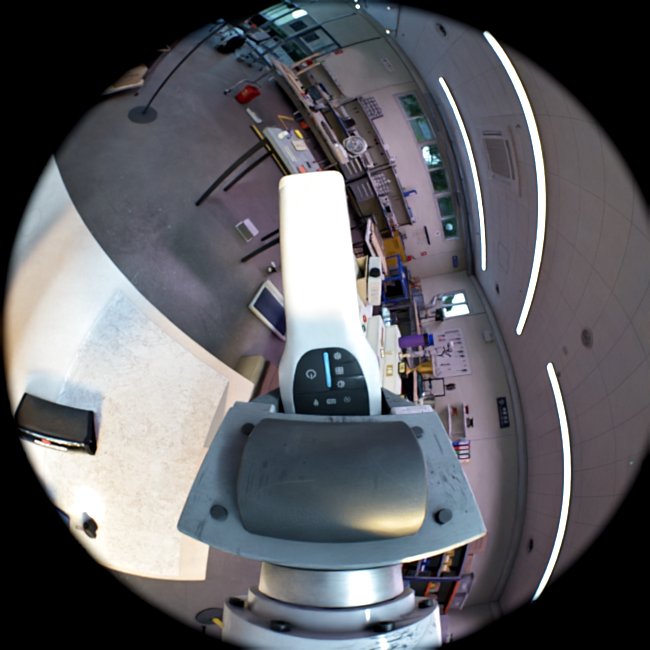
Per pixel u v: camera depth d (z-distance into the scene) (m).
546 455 1.272
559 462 0.935
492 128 1.031
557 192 0.718
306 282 0.104
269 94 1.623
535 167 0.826
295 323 0.106
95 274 0.157
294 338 0.107
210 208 1.061
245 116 1.257
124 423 0.178
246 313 1.320
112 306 0.192
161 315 0.287
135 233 0.605
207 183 1.011
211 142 0.960
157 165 0.613
